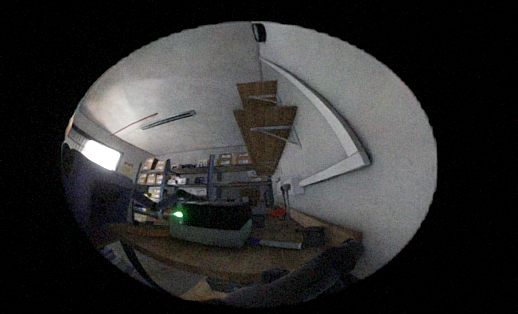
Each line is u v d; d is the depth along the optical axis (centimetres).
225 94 113.9
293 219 46.3
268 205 120.4
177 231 21.7
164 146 234.5
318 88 17.7
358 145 11.8
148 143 210.4
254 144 59.8
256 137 52.6
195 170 214.9
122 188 34.0
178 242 19.3
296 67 21.0
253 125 43.1
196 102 121.8
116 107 83.9
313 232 17.6
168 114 135.2
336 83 11.7
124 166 179.9
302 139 36.1
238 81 95.0
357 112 10.9
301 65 18.0
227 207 22.9
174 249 15.0
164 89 88.4
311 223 26.6
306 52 11.7
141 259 45.0
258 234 29.3
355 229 11.7
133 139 182.3
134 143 199.3
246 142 57.3
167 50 30.6
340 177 18.3
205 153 259.2
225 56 58.7
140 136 177.4
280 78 39.3
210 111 142.8
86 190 11.3
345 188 16.7
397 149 6.2
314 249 14.9
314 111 23.5
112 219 21.8
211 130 191.2
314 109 23.2
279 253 15.8
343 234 12.3
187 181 197.3
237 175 225.0
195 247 18.0
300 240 21.2
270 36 16.6
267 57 42.6
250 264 12.2
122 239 12.0
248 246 20.4
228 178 224.4
